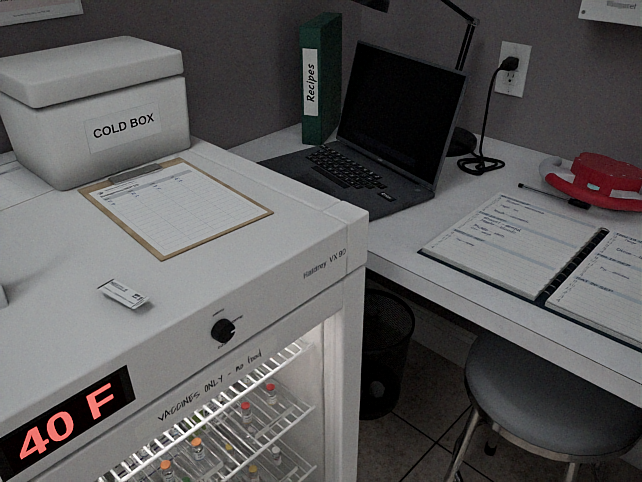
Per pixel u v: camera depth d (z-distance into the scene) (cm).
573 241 93.7
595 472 121.2
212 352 62.3
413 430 153.6
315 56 121.0
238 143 133.7
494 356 107.8
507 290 84.0
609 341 74.9
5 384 49.3
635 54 107.2
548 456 95.0
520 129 129.8
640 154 113.7
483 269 87.1
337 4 140.5
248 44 125.0
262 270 63.8
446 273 88.4
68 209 76.3
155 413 59.3
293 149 130.8
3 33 89.2
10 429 47.1
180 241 68.4
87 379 51.0
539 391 100.1
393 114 114.8
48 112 74.3
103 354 52.4
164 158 90.4
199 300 59.1
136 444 58.9
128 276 62.9
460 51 123.6
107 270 63.9
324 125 131.5
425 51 139.2
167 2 107.4
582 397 98.8
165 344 56.6
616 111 113.6
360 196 107.2
